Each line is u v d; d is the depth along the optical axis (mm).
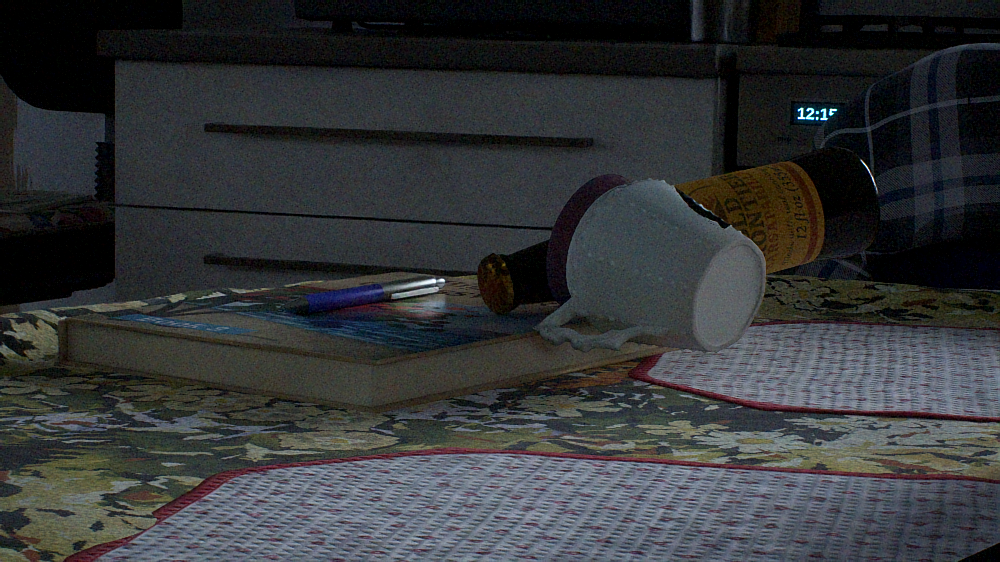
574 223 1166
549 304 1263
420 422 1045
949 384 1175
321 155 2726
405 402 1086
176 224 2801
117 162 2819
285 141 2740
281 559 784
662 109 2581
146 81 2793
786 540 827
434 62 2634
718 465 958
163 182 2800
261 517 846
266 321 1181
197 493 885
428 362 1103
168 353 1147
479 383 1137
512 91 2638
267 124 2746
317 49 2681
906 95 1627
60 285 3255
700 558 797
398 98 2686
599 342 1141
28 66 3403
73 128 3515
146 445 979
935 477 938
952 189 1603
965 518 862
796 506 883
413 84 2678
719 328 1146
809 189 1270
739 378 1181
